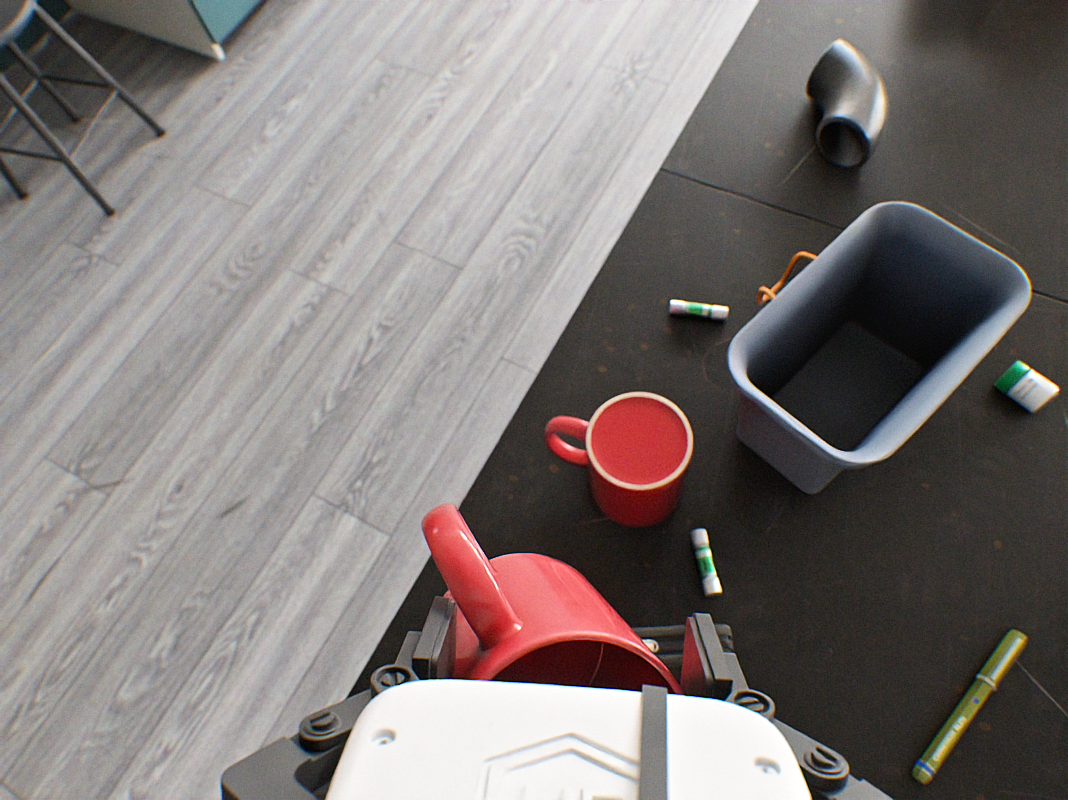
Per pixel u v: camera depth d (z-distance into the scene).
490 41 1.993
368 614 1.372
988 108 0.787
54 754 1.325
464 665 0.244
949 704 0.554
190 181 1.891
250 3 2.045
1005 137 0.769
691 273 0.739
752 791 0.151
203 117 1.986
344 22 2.090
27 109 1.627
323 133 1.913
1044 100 0.784
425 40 2.022
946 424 0.645
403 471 1.486
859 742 0.549
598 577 0.621
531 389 0.703
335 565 1.418
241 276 1.742
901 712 0.555
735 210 0.766
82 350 1.699
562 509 0.650
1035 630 0.569
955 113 0.789
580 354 0.714
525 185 1.767
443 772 0.152
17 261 1.837
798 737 0.197
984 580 0.588
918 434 0.644
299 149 1.898
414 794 0.146
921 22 0.850
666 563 0.620
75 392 1.652
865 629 0.582
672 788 0.149
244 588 1.418
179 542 1.473
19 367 1.698
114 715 1.343
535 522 0.647
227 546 1.458
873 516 0.619
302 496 1.487
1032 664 0.559
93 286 1.777
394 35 2.044
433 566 0.640
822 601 0.594
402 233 1.745
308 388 1.592
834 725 0.556
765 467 0.646
